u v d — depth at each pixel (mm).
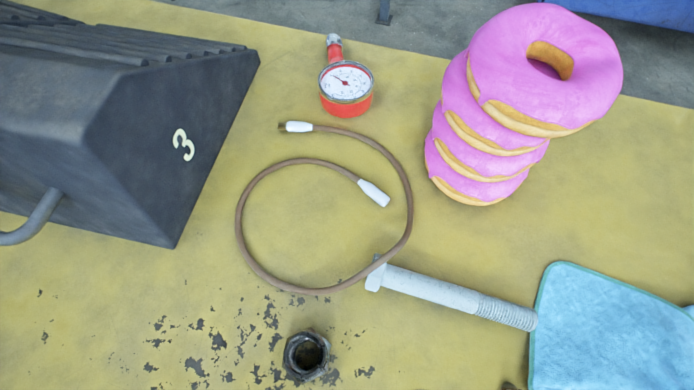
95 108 221
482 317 306
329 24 1856
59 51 263
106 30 393
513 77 225
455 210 351
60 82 230
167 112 286
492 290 316
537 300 310
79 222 330
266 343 299
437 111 319
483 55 236
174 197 317
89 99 223
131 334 303
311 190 363
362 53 448
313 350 296
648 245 333
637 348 285
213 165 377
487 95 235
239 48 402
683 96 1622
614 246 333
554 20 240
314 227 345
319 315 308
